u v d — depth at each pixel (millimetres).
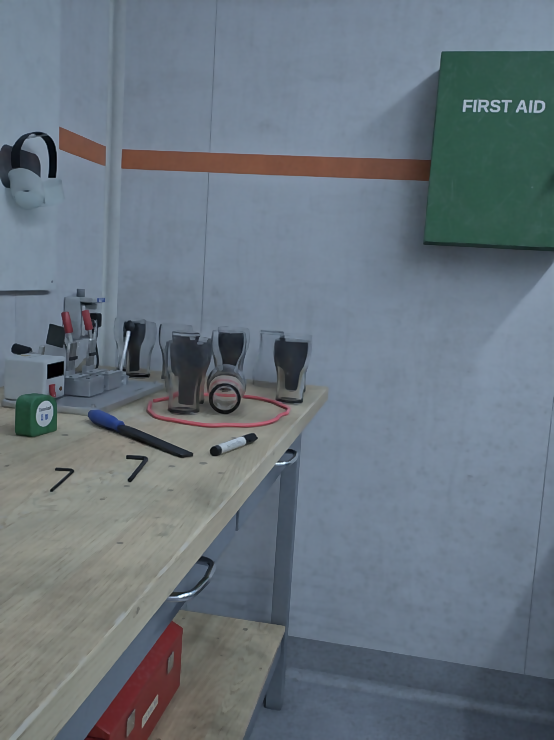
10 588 670
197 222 2133
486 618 2101
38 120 1720
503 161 1812
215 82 2078
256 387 1913
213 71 2077
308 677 2213
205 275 2147
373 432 2103
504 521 2060
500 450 2040
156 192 2147
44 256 1797
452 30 1943
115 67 2126
